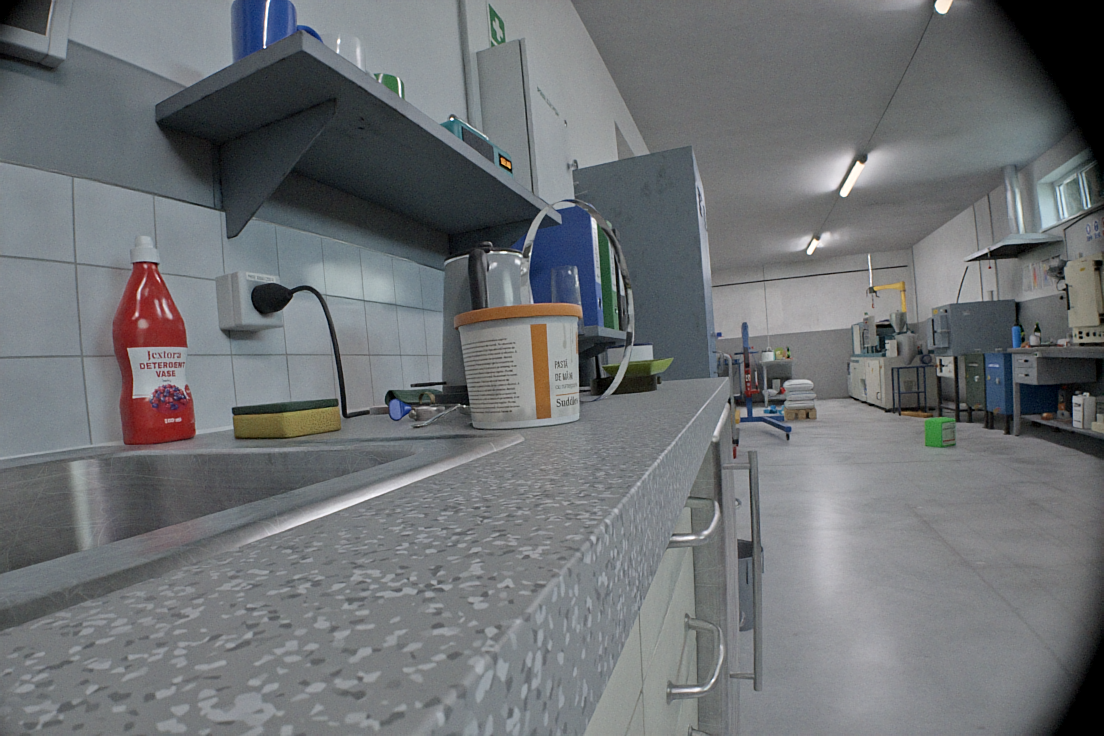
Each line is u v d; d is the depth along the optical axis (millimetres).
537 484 196
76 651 83
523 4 1915
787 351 9952
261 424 508
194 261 681
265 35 588
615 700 303
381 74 799
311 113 655
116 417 580
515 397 403
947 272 7866
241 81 575
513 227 1260
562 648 105
